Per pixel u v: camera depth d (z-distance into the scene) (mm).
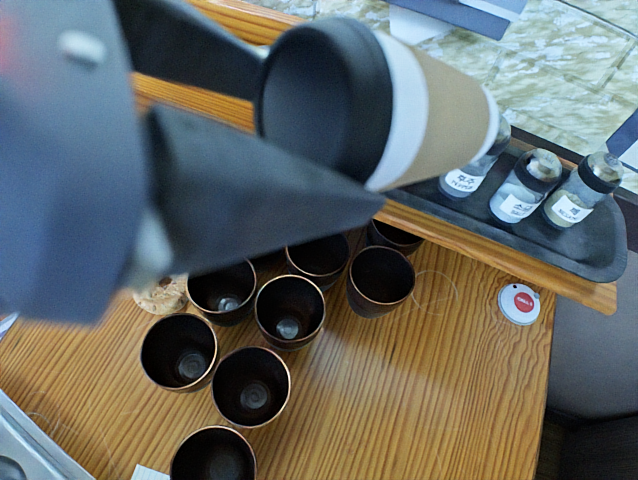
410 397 475
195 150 65
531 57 389
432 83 129
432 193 384
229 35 138
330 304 529
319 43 119
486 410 475
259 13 384
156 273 60
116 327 482
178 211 65
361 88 110
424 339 516
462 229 369
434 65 135
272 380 448
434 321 531
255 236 88
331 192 100
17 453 372
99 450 407
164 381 404
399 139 123
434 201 378
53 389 433
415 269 571
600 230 374
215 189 65
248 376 453
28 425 390
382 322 523
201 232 72
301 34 122
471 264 586
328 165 123
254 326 502
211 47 134
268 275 542
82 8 63
